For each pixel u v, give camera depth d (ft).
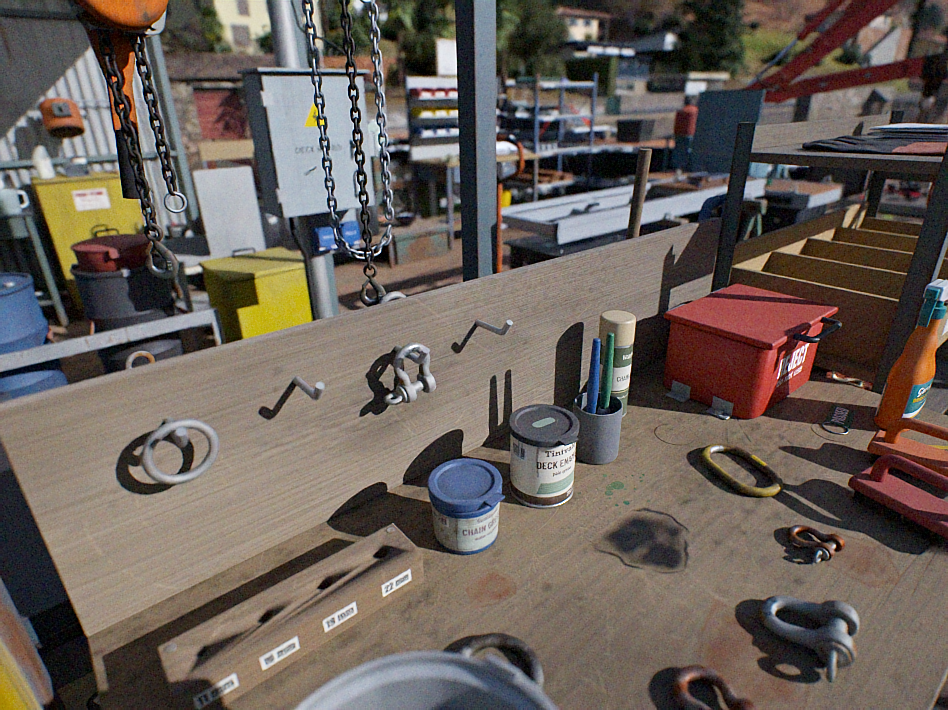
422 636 2.073
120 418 1.932
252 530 2.408
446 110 19.126
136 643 2.070
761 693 1.850
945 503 2.490
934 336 3.077
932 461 2.774
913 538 2.478
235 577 2.350
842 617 1.997
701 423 3.382
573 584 2.281
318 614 1.985
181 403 2.049
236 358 2.129
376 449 2.712
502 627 2.101
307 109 6.673
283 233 14.857
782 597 2.131
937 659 1.948
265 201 7.199
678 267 3.983
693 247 4.030
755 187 15.437
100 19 2.338
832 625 1.979
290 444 2.396
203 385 2.080
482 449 3.176
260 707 1.841
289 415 2.350
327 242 7.782
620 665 1.951
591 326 3.531
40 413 1.776
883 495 2.558
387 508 2.730
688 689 1.868
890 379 3.185
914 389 3.107
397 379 2.661
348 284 15.609
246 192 11.089
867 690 1.852
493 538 2.477
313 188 7.015
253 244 11.489
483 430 3.175
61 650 5.225
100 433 1.906
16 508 2.987
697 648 2.005
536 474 2.627
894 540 2.469
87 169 13.084
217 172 10.645
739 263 4.574
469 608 2.183
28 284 7.692
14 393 7.696
